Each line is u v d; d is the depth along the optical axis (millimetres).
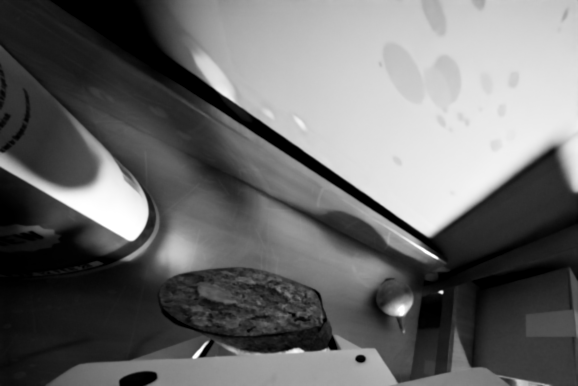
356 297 305
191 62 149
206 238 200
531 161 188
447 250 365
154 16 129
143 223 163
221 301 91
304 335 108
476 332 418
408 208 271
